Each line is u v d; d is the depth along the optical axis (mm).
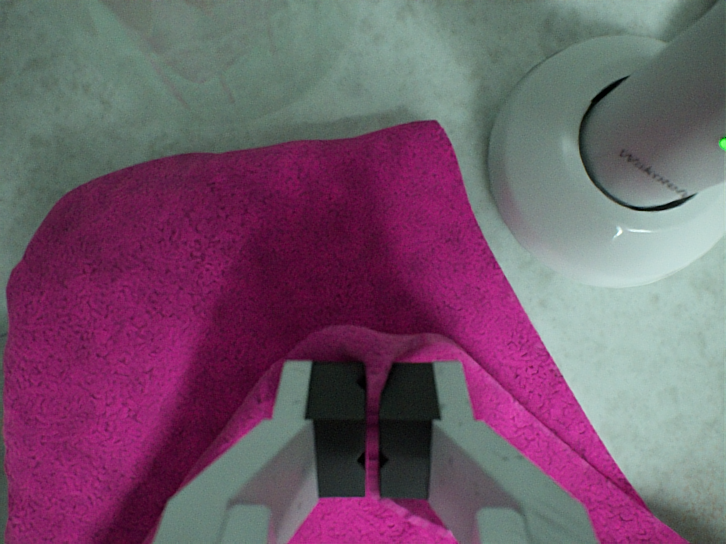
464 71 149
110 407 128
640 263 131
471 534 87
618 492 137
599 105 125
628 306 146
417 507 103
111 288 127
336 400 94
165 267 129
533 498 74
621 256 130
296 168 131
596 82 128
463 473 84
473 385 134
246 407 115
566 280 146
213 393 132
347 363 103
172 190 132
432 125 137
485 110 148
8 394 126
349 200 134
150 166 140
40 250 128
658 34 150
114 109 147
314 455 93
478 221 146
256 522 72
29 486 128
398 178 135
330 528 125
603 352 145
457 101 148
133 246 128
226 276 132
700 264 147
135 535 131
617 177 120
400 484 97
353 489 98
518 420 138
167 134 147
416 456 93
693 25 93
